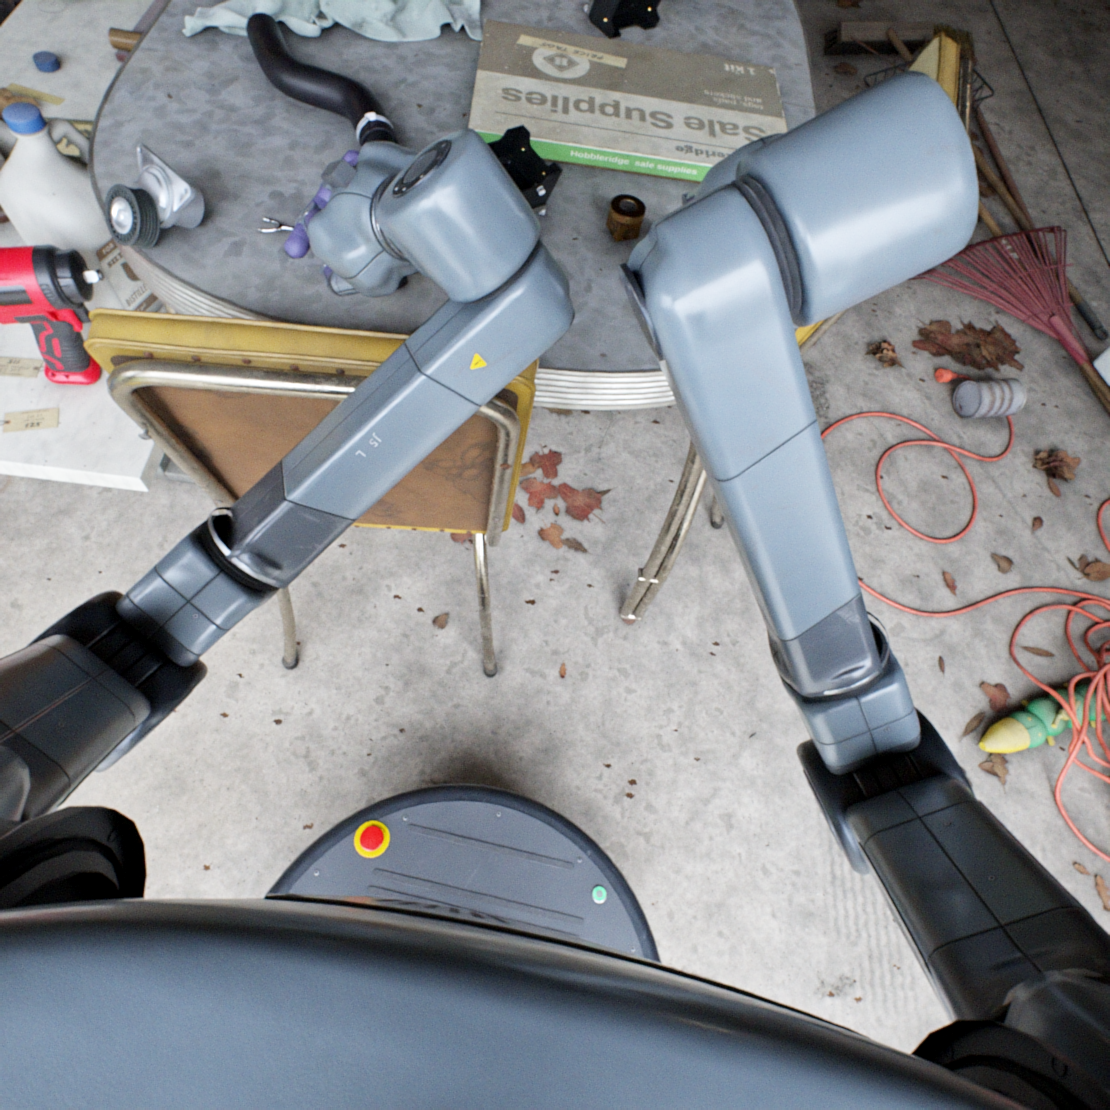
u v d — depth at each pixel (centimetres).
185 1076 11.0
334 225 51.3
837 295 28.5
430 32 100.6
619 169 91.5
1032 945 31.5
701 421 32.2
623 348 77.2
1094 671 144.7
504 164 85.3
